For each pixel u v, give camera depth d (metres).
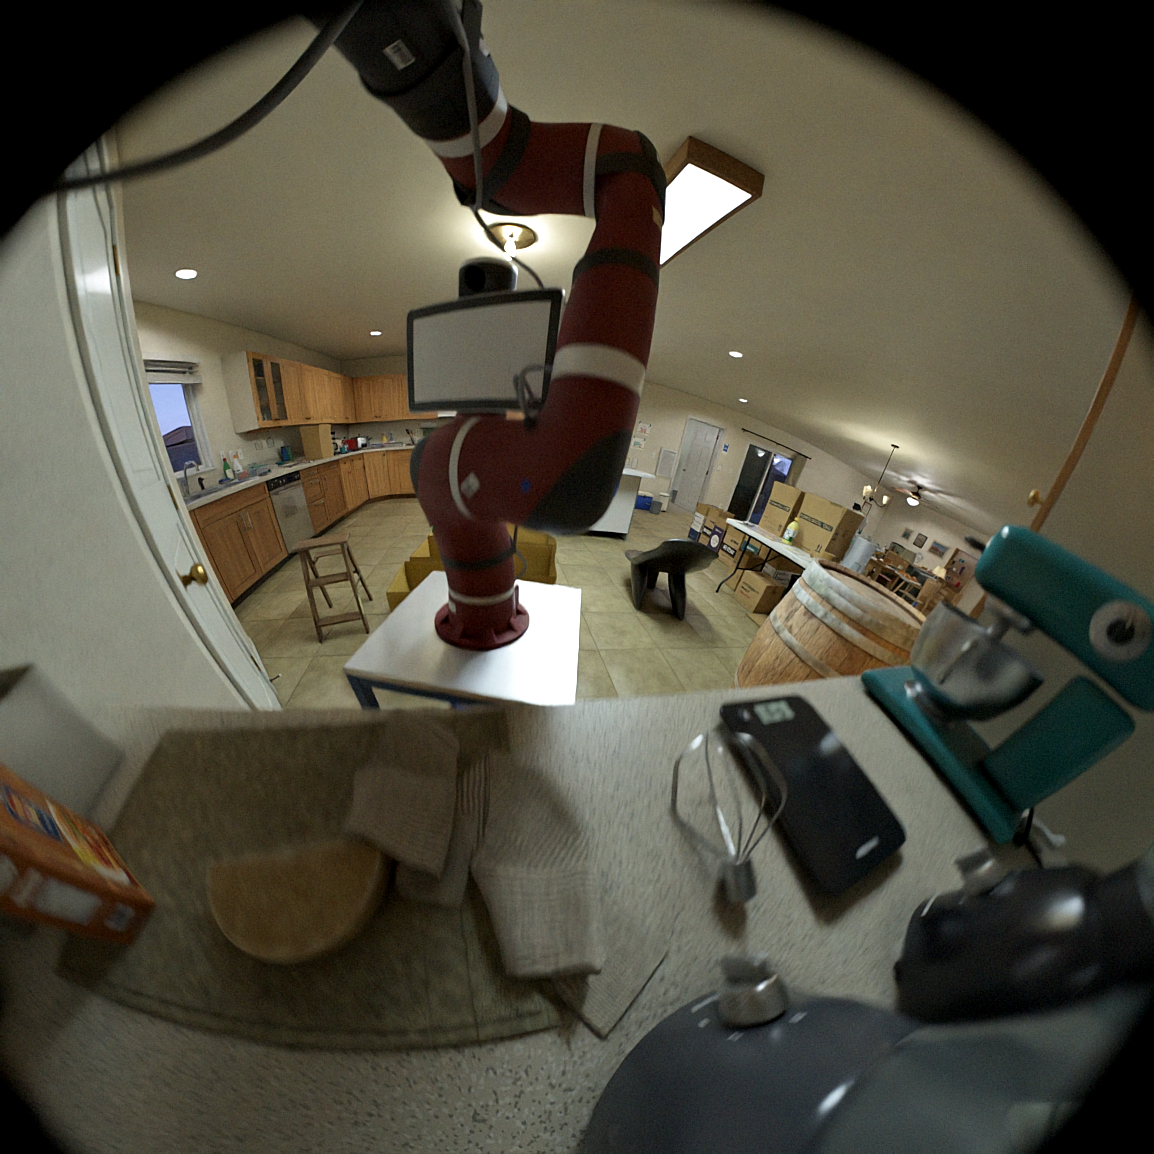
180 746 0.198
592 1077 0.093
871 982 0.109
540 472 0.283
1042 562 0.133
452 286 1.602
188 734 0.210
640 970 0.139
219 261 0.594
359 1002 0.108
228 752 0.209
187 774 0.181
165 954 0.083
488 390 0.336
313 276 1.095
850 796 0.223
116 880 0.084
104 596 0.207
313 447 2.743
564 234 0.960
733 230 0.665
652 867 0.196
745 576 2.636
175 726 0.215
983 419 0.907
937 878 0.156
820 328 1.175
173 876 0.120
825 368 1.697
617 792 0.244
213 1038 0.063
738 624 2.388
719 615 2.468
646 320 0.206
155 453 0.503
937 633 0.278
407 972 0.127
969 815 0.202
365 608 1.998
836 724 0.325
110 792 0.141
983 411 0.839
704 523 4.077
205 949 0.097
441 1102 0.076
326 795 0.204
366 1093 0.072
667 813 0.231
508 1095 0.084
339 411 3.312
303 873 0.137
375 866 0.151
